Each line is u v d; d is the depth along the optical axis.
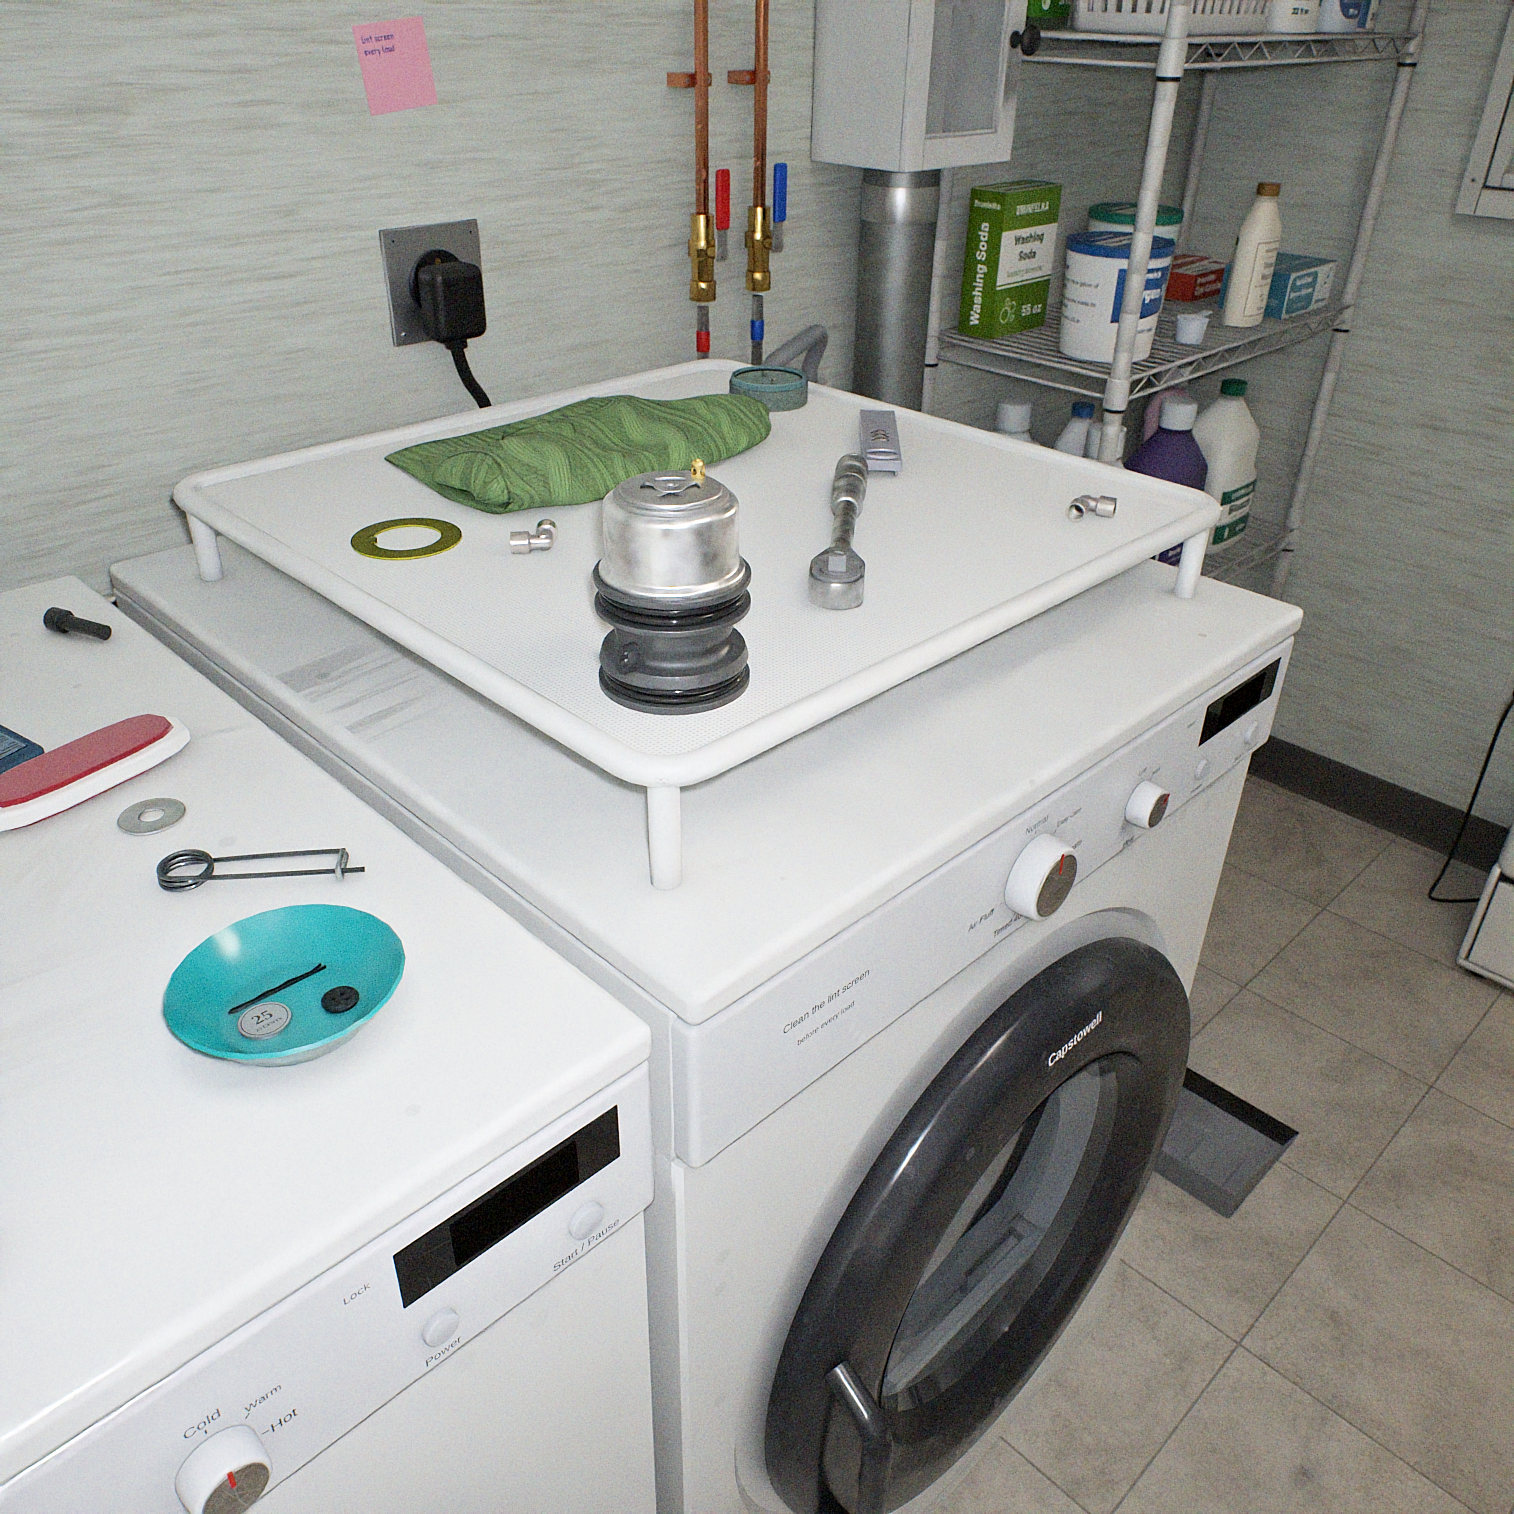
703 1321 0.797
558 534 0.952
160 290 1.141
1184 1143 1.806
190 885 0.694
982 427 2.135
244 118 1.136
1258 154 2.226
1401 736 2.416
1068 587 0.872
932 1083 0.887
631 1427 0.783
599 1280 0.691
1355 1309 1.587
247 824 0.751
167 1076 0.578
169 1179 0.529
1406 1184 1.755
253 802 0.771
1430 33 1.981
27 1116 0.557
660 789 0.668
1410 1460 1.424
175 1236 0.505
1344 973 2.132
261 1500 0.562
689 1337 0.792
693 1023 0.641
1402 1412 1.472
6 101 1.007
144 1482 0.490
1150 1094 1.152
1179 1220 1.697
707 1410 0.850
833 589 0.829
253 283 1.197
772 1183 0.792
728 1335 0.829
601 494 0.998
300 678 0.909
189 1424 0.496
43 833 0.740
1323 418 2.246
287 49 1.139
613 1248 0.689
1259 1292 1.605
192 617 0.992
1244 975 2.124
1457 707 2.321
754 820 0.764
